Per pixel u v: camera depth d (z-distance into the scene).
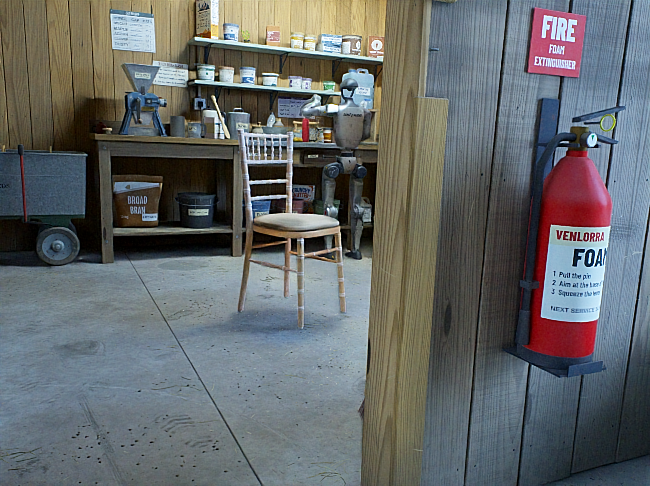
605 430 1.572
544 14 1.222
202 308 2.938
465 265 1.261
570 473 1.574
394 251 1.232
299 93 4.757
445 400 1.308
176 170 4.516
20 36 3.923
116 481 1.457
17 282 3.311
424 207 1.164
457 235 1.237
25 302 2.934
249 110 4.678
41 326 2.583
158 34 4.284
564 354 1.215
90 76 4.143
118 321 2.687
